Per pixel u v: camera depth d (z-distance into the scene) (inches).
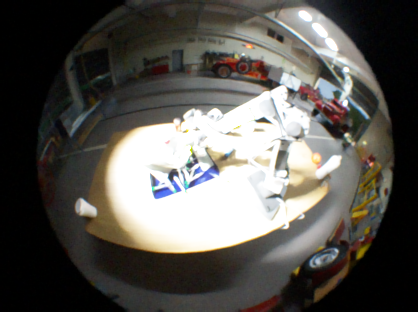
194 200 17.16
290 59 257.88
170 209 15.52
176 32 163.48
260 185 17.67
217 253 33.44
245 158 24.30
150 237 11.76
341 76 138.56
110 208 12.48
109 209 12.28
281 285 17.49
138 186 16.87
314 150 88.42
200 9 72.92
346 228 28.05
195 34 184.53
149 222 13.34
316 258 20.31
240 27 169.28
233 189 19.24
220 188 19.13
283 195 18.42
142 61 211.25
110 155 19.78
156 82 179.88
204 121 13.40
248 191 18.59
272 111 8.20
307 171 24.00
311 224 40.35
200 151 18.52
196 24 151.69
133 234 11.17
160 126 28.41
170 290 16.66
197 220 15.06
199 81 184.48
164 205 15.75
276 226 14.90
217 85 172.91
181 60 258.78
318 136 114.86
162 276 21.50
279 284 18.40
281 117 8.17
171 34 165.07
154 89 144.96
